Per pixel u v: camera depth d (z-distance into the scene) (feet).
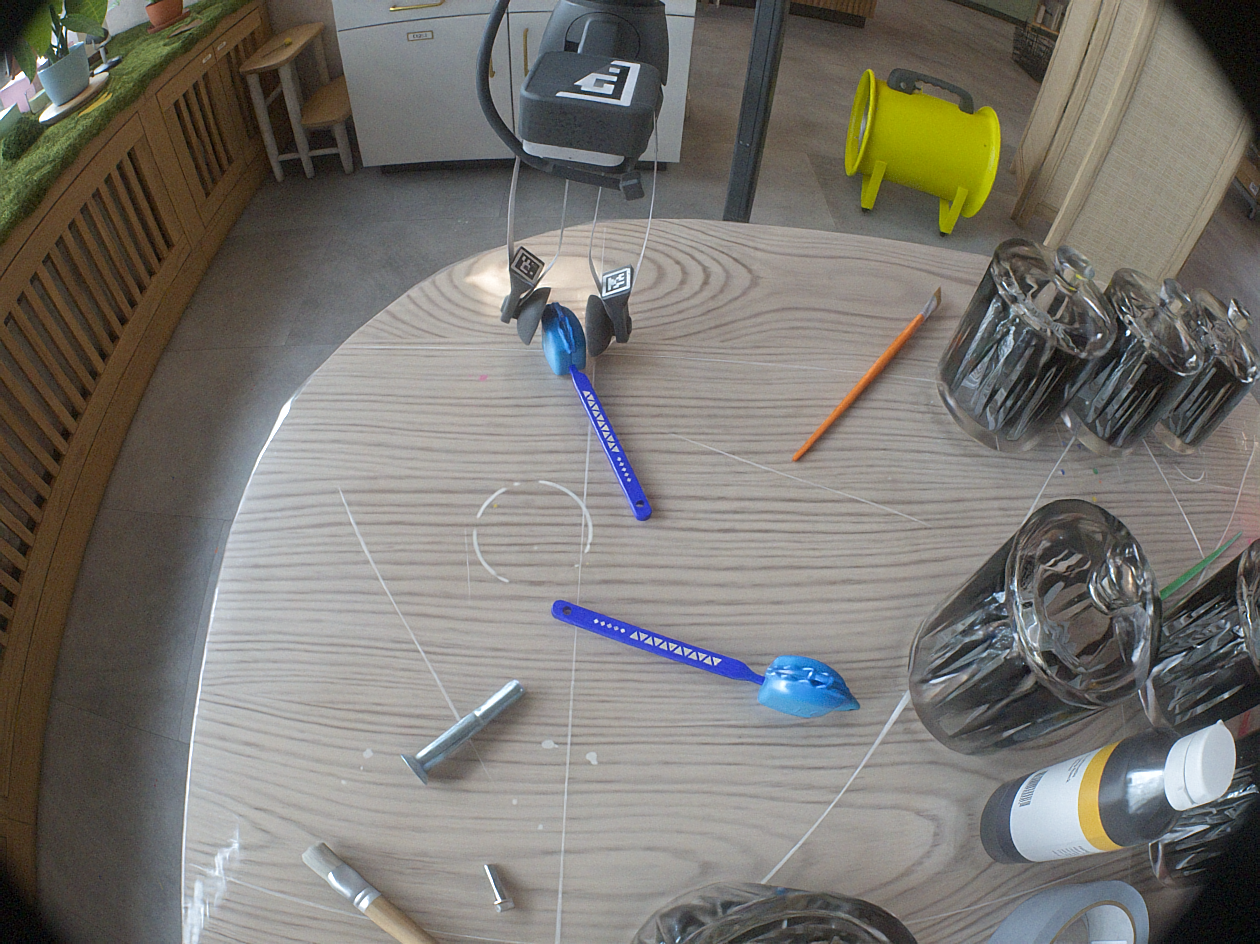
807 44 8.493
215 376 4.565
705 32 8.420
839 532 1.236
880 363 1.441
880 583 1.179
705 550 1.210
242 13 4.651
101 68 3.732
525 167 6.026
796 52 8.220
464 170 6.005
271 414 4.376
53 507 3.322
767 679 1.025
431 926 0.831
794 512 1.257
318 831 0.901
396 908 0.817
